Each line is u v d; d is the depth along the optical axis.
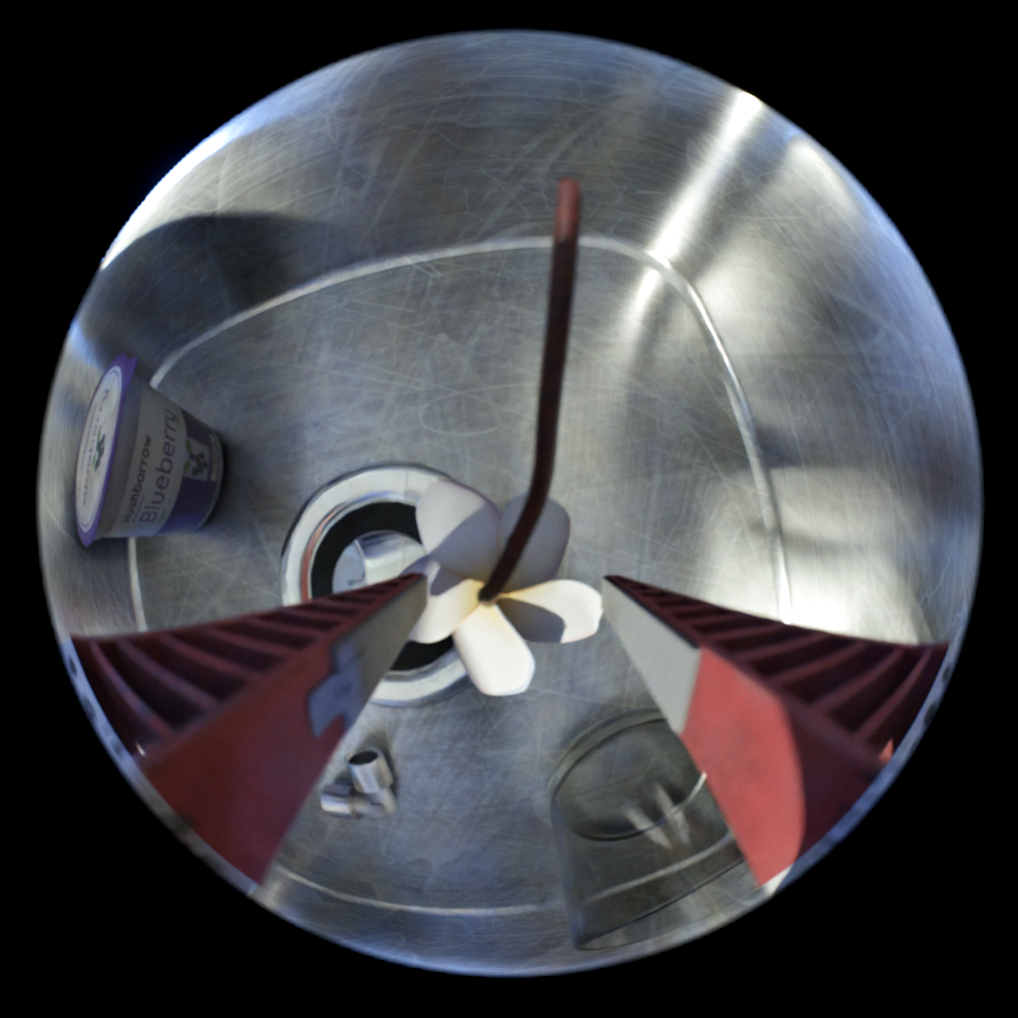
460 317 0.132
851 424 0.078
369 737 0.107
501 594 0.088
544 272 0.138
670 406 0.132
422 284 0.133
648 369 0.133
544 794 0.107
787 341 0.098
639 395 0.131
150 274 0.060
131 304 0.063
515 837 0.102
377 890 0.088
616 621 0.080
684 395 0.133
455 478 0.122
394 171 0.087
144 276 0.056
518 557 0.064
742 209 0.084
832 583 0.095
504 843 0.102
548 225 0.133
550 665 0.115
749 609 0.122
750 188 0.072
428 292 0.133
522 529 0.063
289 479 0.118
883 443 0.065
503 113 0.067
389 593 0.072
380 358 0.127
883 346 0.052
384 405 0.125
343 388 0.125
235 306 0.121
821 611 0.101
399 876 0.093
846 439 0.082
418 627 0.099
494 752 0.109
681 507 0.126
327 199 0.089
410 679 0.110
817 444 0.097
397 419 0.124
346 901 0.074
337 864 0.090
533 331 0.133
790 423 0.109
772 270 0.089
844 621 0.087
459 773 0.107
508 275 0.136
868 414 0.069
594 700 0.114
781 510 0.122
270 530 0.115
